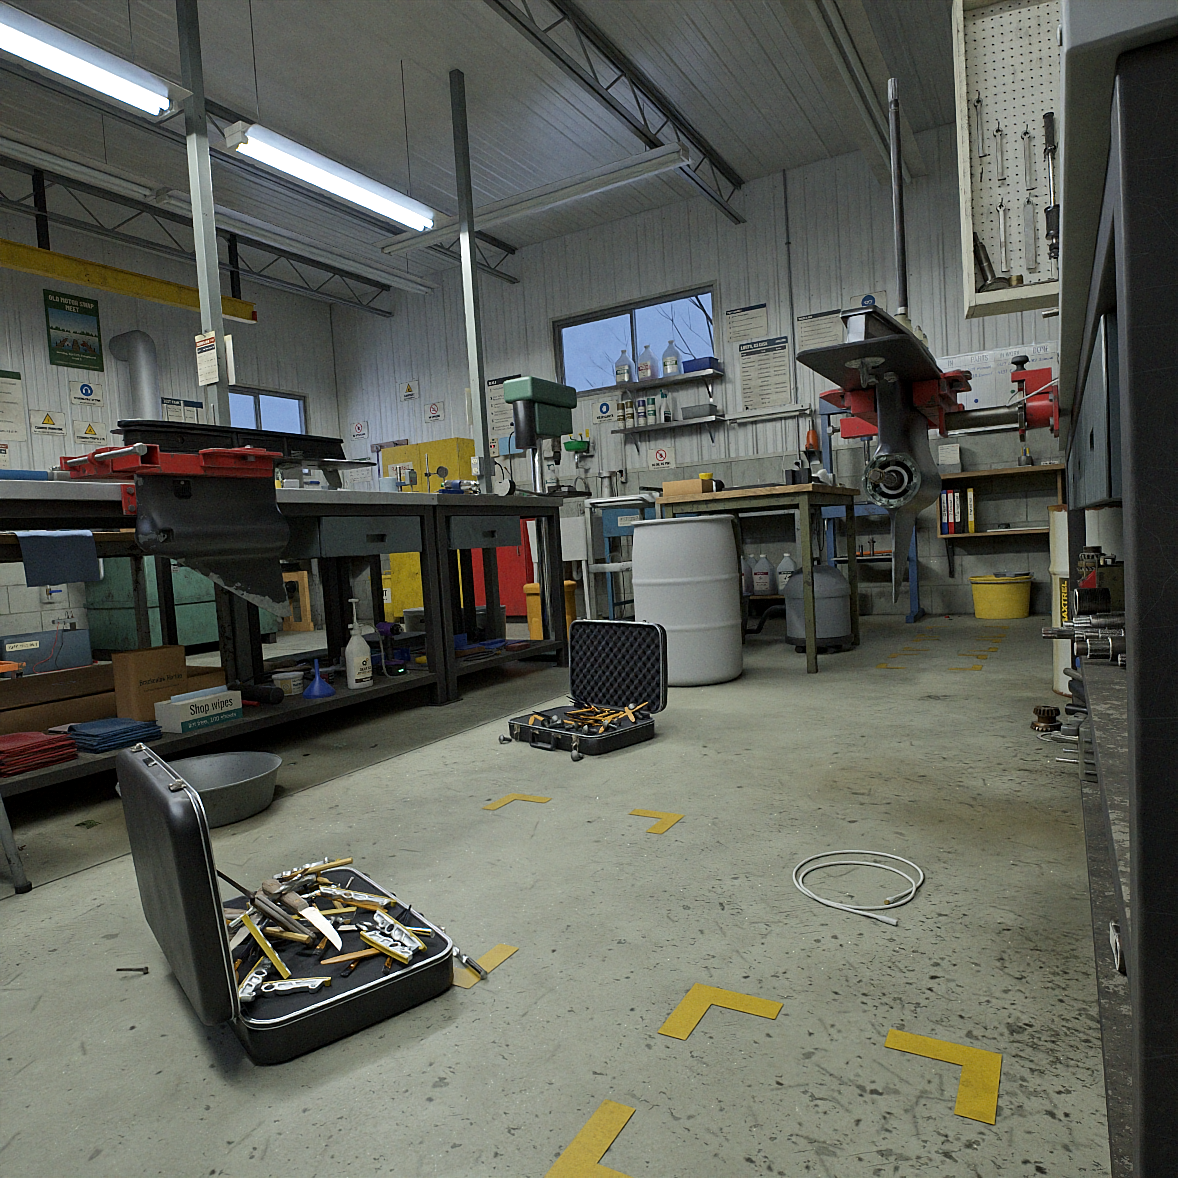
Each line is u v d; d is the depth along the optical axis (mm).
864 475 1648
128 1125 931
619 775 2228
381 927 1229
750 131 5275
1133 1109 417
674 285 6390
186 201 4966
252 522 2204
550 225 6636
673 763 2313
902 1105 889
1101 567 2093
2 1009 1200
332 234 6528
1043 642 4072
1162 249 351
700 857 1622
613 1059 1002
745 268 6085
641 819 1865
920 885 1431
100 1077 1024
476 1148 865
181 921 990
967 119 2370
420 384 7789
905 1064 957
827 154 5651
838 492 3935
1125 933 486
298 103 4614
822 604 4102
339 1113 933
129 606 5680
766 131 5288
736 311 6145
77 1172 861
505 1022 1096
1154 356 356
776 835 1713
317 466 2490
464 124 4421
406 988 1132
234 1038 1095
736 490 3690
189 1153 881
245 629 3392
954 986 1111
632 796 2037
